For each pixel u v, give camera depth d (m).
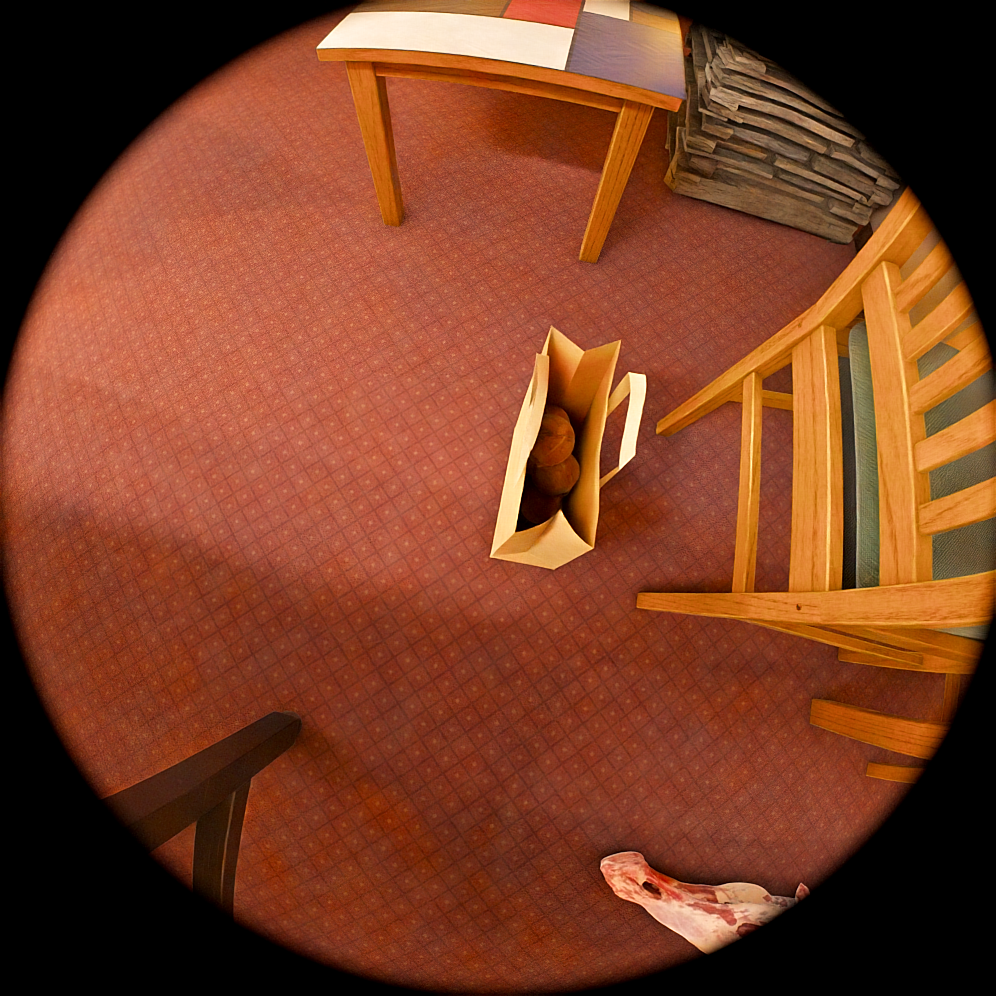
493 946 0.652
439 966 0.635
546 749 0.740
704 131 0.870
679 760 0.746
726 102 0.779
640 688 0.773
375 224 0.976
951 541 0.382
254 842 0.671
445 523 0.822
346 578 0.789
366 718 0.735
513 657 0.773
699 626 0.804
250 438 0.840
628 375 0.468
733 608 0.539
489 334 0.922
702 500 0.862
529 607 0.795
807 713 0.774
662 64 0.584
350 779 0.710
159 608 0.754
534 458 0.614
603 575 0.816
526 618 0.790
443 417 0.872
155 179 0.993
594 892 0.684
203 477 0.816
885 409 0.361
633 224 1.018
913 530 0.308
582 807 0.720
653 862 0.701
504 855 0.694
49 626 0.727
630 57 0.583
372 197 0.996
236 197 0.981
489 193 1.016
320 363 0.885
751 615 0.503
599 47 0.585
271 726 0.637
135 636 0.739
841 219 0.975
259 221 0.965
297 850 0.674
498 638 0.779
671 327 0.952
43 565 0.753
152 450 0.823
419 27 0.579
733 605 0.540
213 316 0.899
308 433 0.849
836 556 0.419
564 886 0.685
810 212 0.979
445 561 0.806
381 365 0.891
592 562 0.821
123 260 0.927
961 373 0.272
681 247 1.010
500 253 0.974
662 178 1.063
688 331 0.953
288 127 1.048
